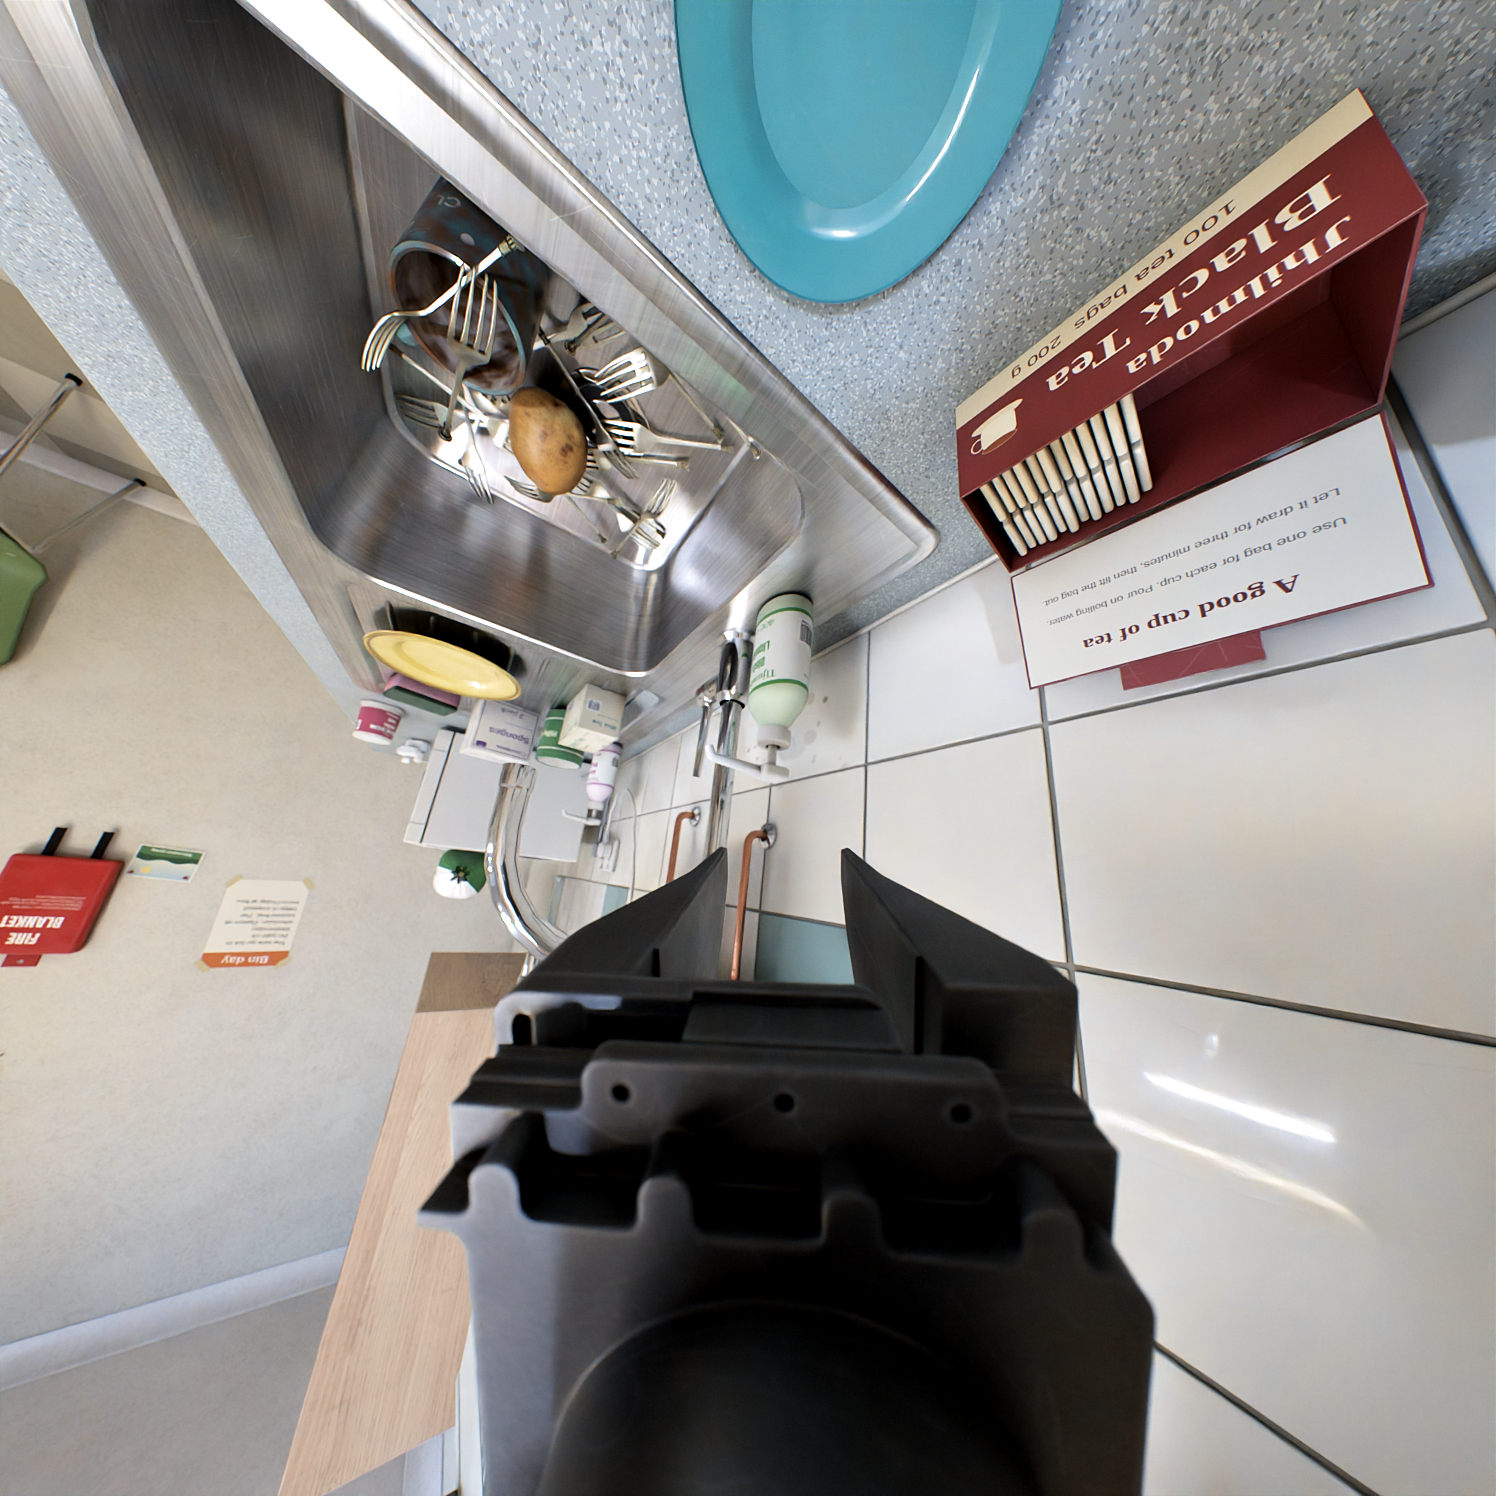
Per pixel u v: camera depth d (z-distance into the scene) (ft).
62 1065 4.023
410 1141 2.354
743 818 1.818
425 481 1.578
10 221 0.670
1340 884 0.563
